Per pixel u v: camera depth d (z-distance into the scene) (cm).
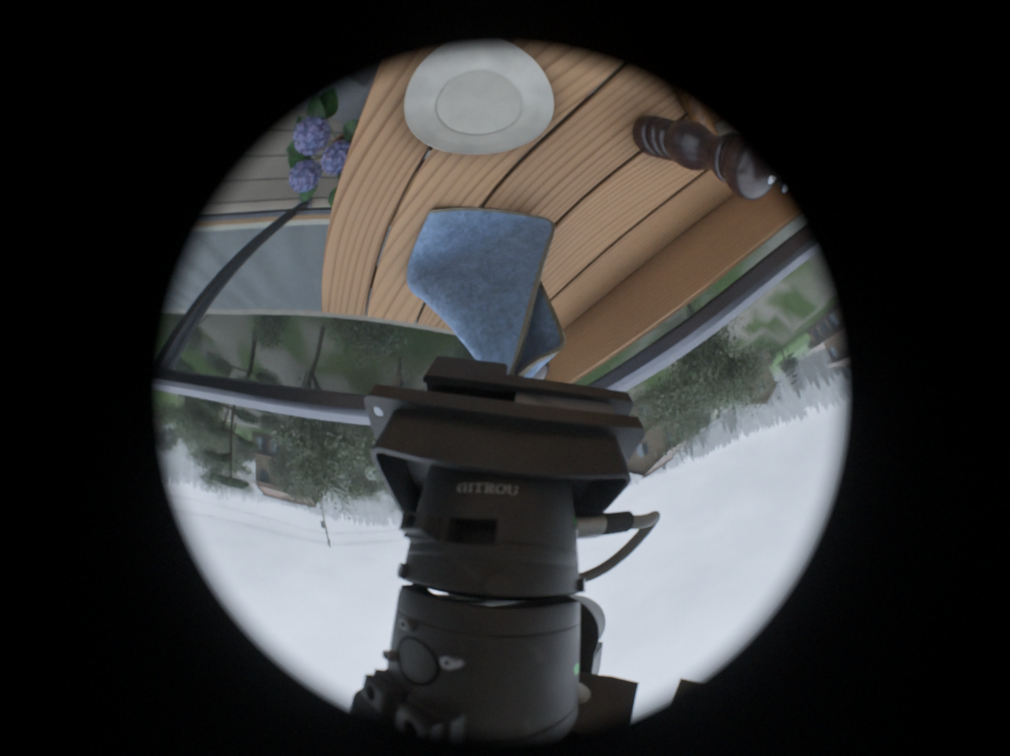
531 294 15.9
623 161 9.9
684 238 17.7
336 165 15.4
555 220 20.4
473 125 7.1
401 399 7.1
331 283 20.7
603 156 10.1
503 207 18.3
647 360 28.7
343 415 26.2
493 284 17.7
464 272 19.2
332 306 24.4
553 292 32.7
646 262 25.7
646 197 14.1
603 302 34.1
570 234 22.4
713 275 15.1
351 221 14.0
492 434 6.9
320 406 23.5
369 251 19.2
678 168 7.4
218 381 9.5
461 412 7.1
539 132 7.7
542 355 13.0
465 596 6.0
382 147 6.9
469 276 18.8
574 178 14.0
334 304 24.3
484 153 10.1
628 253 24.6
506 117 6.4
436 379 8.5
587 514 6.6
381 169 9.5
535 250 18.0
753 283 9.6
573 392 8.5
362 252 18.9
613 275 29.3
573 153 10.6
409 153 8.9
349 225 14.3
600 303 34.6
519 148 10.5
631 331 29.6
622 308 30.8
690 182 8.5
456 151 9.5
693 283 18.8
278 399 18.7
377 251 19.7
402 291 27.2
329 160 12.6
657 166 8.6
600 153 9.8
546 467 6.0
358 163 7.4
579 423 7.1
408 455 5.8
